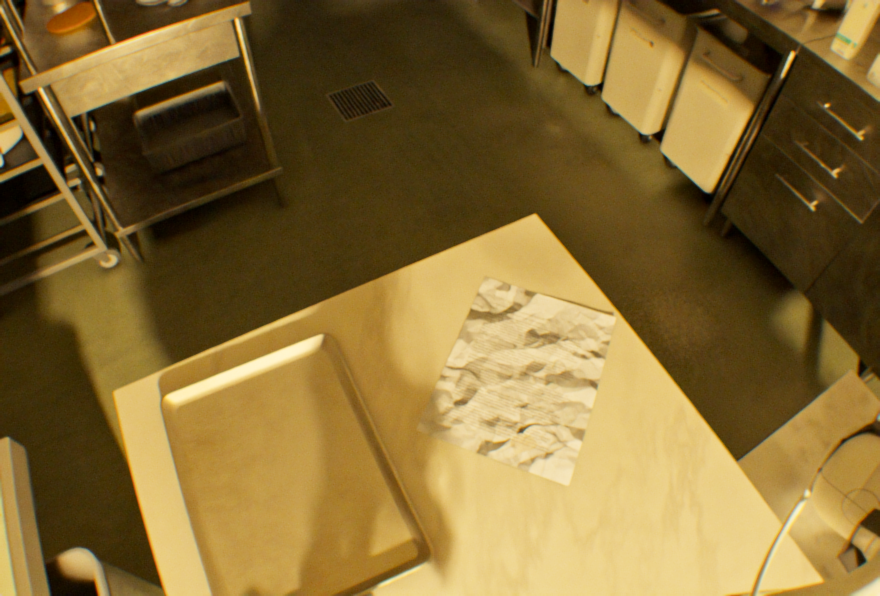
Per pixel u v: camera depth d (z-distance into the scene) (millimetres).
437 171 2270
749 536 658
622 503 693
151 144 2099
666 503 691
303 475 718
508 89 2603
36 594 599
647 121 2220
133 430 751
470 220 2116
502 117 2476
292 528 678
